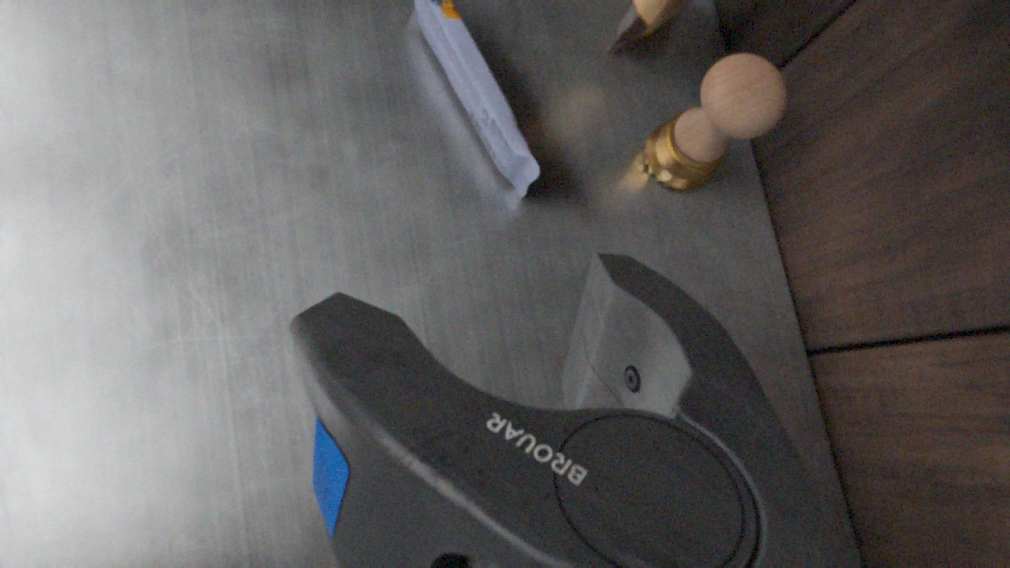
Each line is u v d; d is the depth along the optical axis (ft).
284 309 1.277
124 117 1.304
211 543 1.180
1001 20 0.887
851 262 1.255
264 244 1.296
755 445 0.445
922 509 1.173
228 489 1.201
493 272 1.352
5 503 1.146
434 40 1.328
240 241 1.290
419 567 0.453
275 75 1.366
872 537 1.321
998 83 0.906
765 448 0.444
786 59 1.356
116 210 1.268
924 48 1.015
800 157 1.355
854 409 1.312
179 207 1.286
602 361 0.653
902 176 1.098
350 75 1.390
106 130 1.294
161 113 1.316
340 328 0.521
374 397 0.443
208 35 1.362
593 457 0.418
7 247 1.227
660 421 0.451
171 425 1.208
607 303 0.627
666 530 0.381
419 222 1.350
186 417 1.214
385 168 1.361
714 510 0.397
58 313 1.217
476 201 1.376
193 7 1.369
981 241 0.971
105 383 1.206
